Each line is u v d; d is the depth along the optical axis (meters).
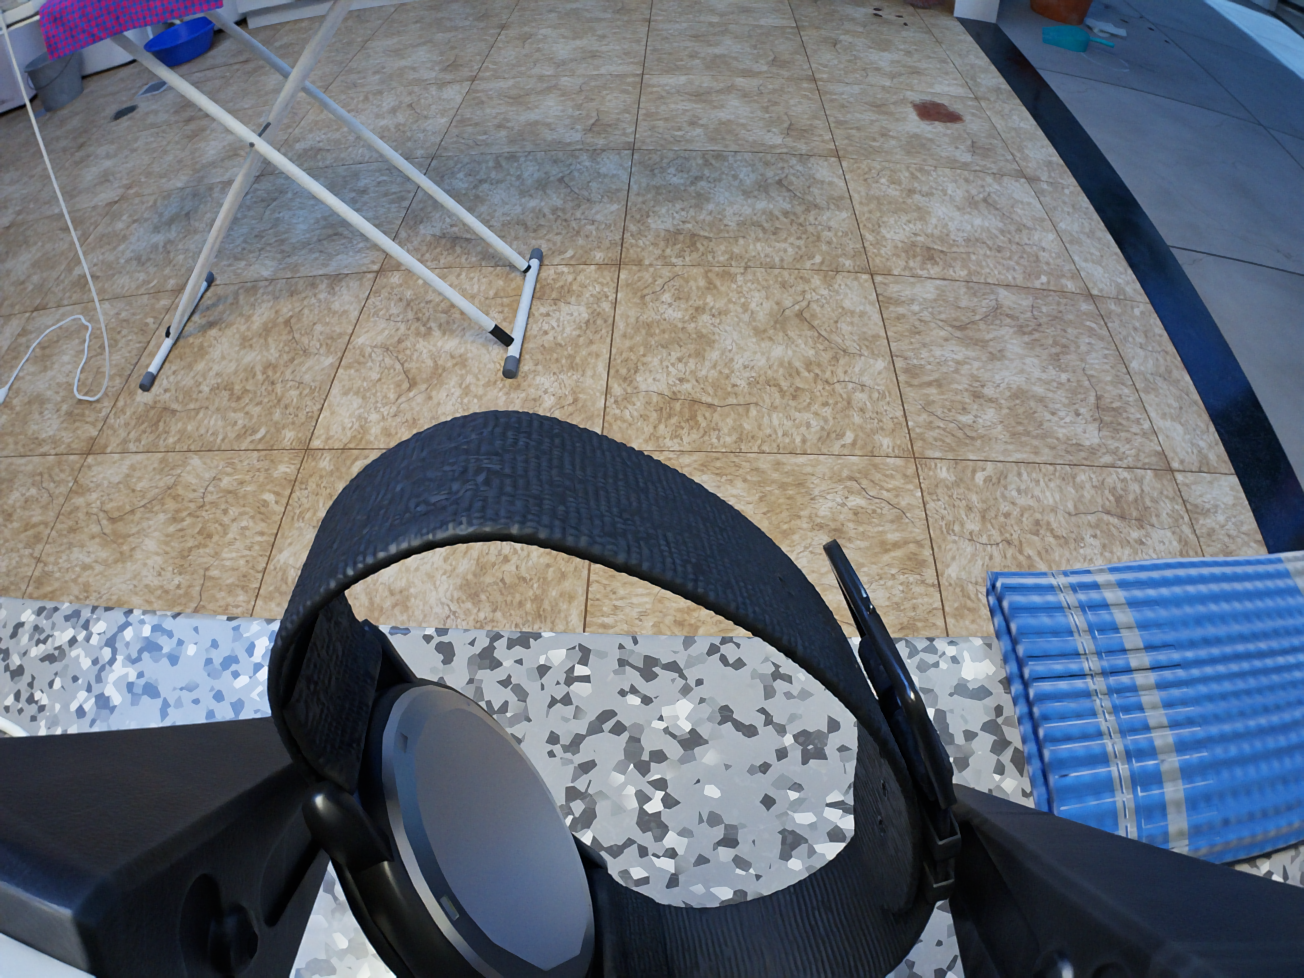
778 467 1.446
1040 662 0.193
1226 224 2.062
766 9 2.874
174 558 1.328
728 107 2.282
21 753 0.050
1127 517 1.386
